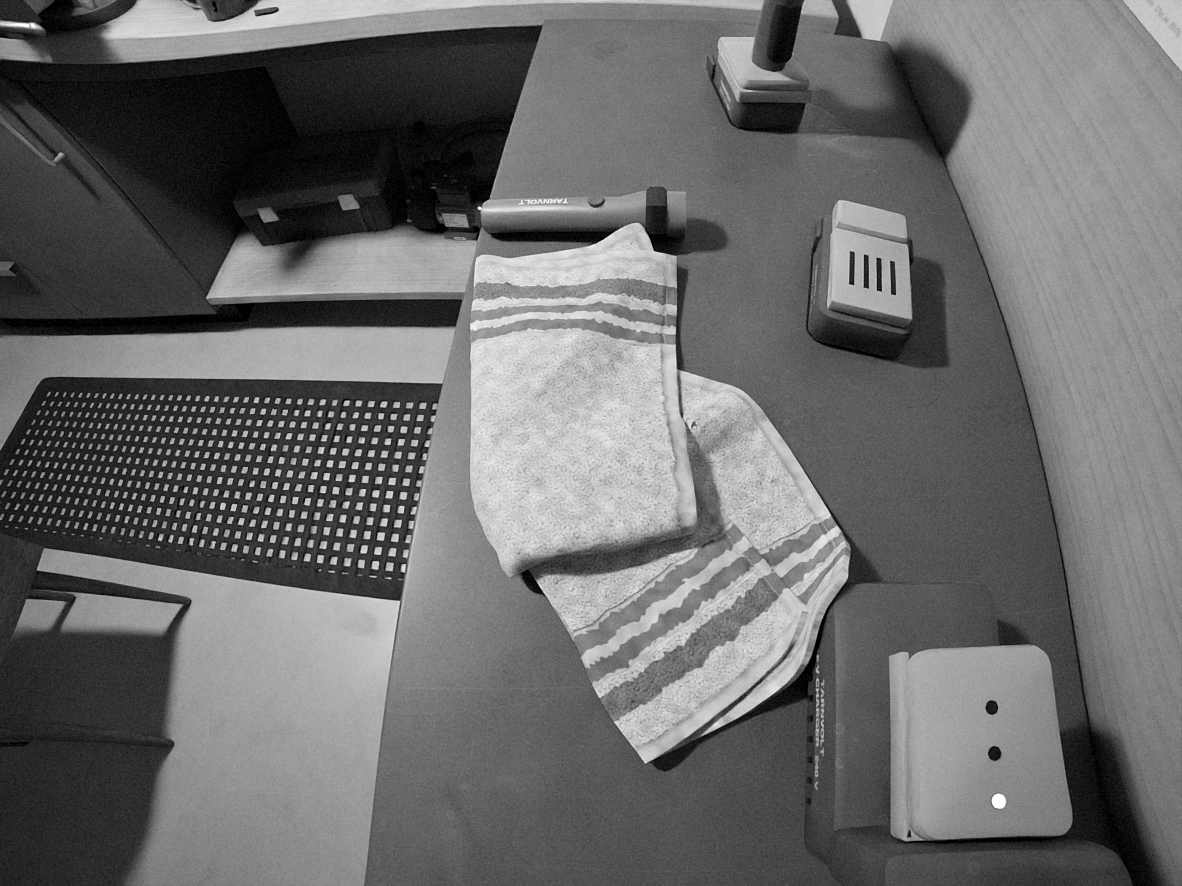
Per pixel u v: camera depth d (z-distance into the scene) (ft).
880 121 1.904
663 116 1.895
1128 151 1.022
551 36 2.178
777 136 1.846
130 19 2.521
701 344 1.475
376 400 4.826
